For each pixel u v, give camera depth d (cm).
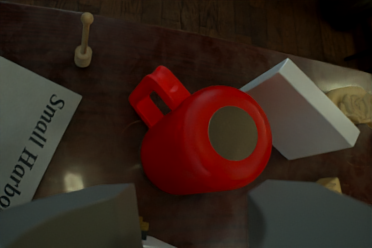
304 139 41.7
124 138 40.8
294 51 138.4
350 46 152.3
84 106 40.0
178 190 35.6
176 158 28.7
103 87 41.4
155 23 118.7
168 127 30.3
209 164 27.1
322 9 150.3
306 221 5.2
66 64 40.4
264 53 51.3
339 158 51.8
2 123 35.6
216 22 128.0
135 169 40.4
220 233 42.1
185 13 124.1
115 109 41.2
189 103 28.6
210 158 27.2
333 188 43.2
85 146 39.0
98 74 41.5
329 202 6.4
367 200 52.0
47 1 106.7
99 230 7.4
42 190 36.1
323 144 39.9
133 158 40.6
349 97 50.6
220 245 41.8
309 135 40.4
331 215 5.4
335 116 36.7
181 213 41.0
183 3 124.9
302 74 36.3
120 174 39.6
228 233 42.5
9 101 36.4
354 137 37.0
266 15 137.8
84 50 37.7
